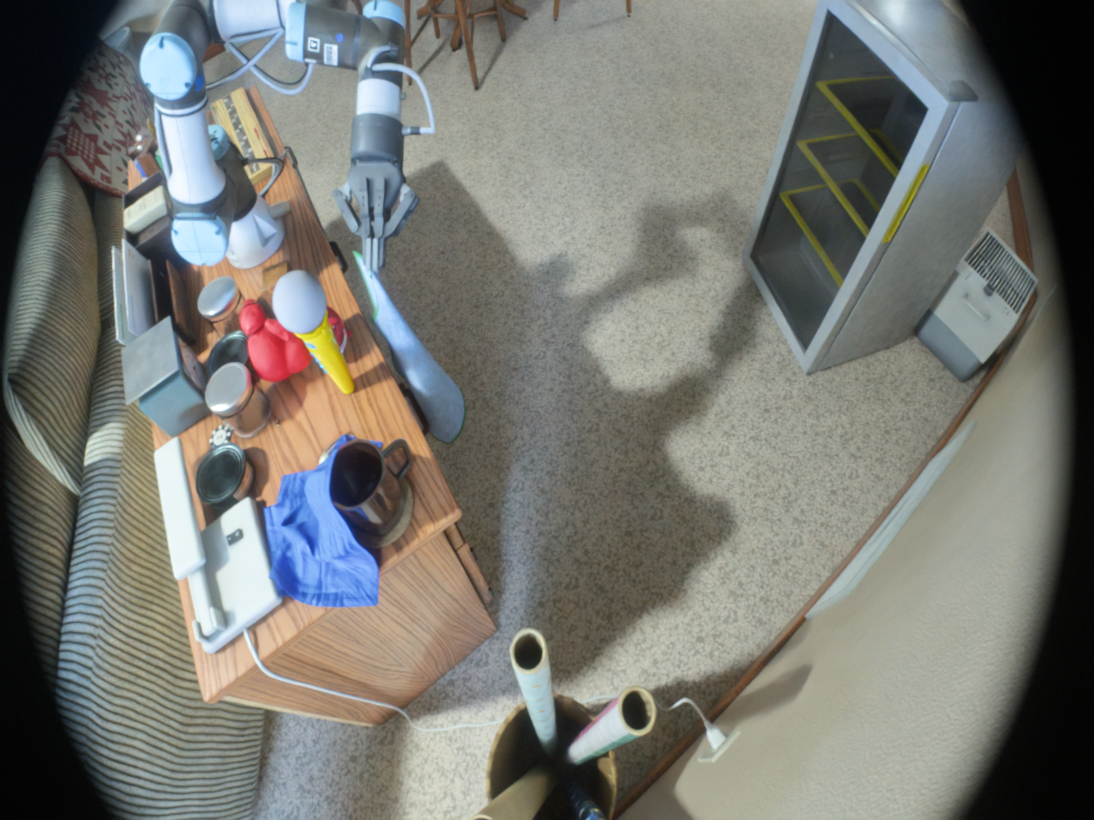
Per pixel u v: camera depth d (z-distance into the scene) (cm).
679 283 178.7
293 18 56.3
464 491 146.8
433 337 173.8
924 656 42.5
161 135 64.7
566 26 271.8
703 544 135.7
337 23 58.5
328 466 59.3
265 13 62.4
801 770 46.5
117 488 77.3
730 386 158.0
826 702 56.8
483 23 279.5
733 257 183.2
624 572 133.6
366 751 116.8
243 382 69.4
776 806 44.2
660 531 138.1
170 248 89.4
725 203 196.9
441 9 292.8
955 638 39.1
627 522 139.8
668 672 121.7
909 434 146.5
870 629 65.0
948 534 65.7
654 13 275.7
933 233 116.8
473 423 157.2
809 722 56.2
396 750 116.8
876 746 37.1
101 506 74.0
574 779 100.1
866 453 144.6
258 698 68.3
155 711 74.3
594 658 124.3
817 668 72.7
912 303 141.6
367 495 67.7
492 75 250.6
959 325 145.9
